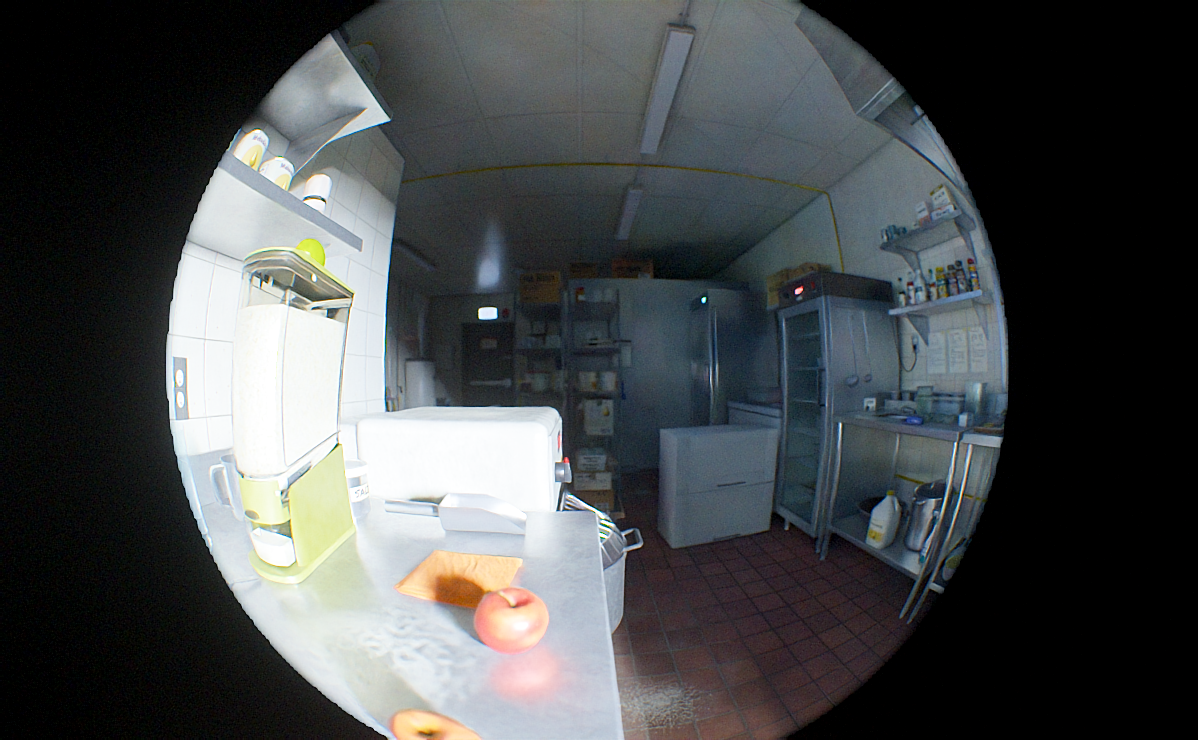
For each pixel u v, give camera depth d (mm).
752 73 1429
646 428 4601
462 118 1931
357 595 308
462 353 7176
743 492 2373
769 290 3461
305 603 249
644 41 1312
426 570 397
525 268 5611
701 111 1897
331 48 308
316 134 577
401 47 1127
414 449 766
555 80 1654
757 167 2509
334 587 308
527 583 400
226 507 338
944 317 1454
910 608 847
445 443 768
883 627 860
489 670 232
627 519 2913
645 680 1047
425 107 1735
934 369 1583
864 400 1808
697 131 2135
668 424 4606
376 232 1188
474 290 6916
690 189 3037
